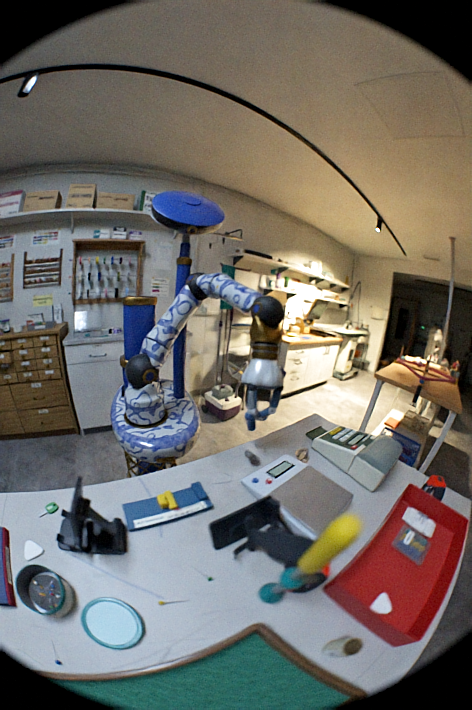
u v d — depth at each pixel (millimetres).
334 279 3248
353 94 341
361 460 363
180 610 131
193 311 664
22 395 1177
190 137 1028
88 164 1144
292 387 2653
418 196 1021
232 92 544
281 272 2683
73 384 1388
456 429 1726
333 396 2827
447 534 150
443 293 4093
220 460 447
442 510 190
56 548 162
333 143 866
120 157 1179
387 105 300
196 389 2607
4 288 1110
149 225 1722
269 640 80
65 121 495
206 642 85
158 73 333
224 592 166
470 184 421
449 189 657
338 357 3671
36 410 1273
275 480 364
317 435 536
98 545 197
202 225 604
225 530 246
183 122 837
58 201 1075
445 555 110
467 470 996
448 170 482
